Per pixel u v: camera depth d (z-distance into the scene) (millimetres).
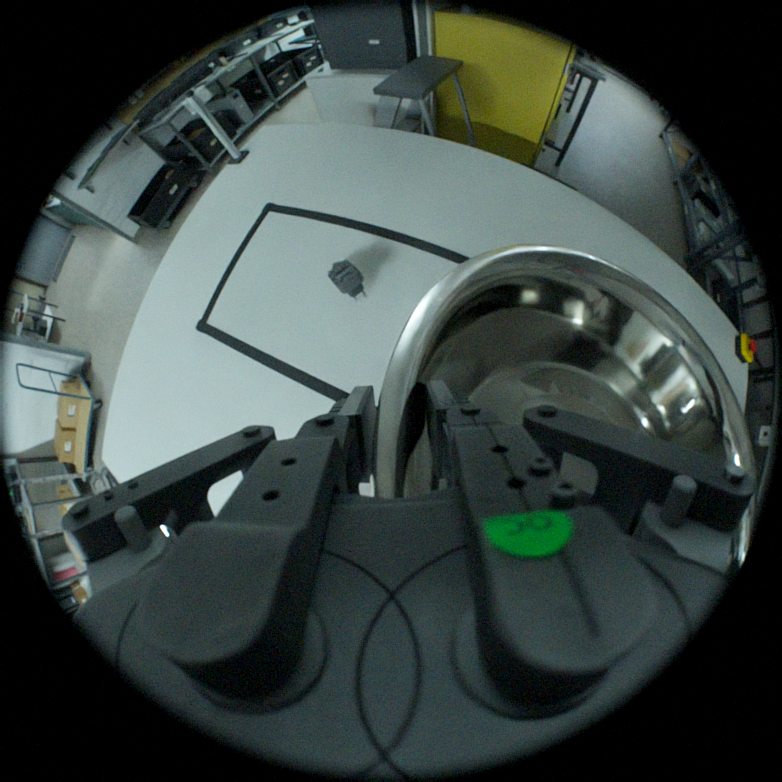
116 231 1459
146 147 1187
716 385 122
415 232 534
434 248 526
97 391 1691
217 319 571
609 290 170
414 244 532
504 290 160
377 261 537
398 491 84
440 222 530
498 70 523
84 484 1677
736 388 397
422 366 112
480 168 531
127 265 1759
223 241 591
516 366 227
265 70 1399
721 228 907
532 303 182
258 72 1162
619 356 200
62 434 1337
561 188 505
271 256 567
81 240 2109
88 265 1942
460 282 133
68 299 1979
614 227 483
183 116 1270
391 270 532
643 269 468
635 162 1294
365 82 777
